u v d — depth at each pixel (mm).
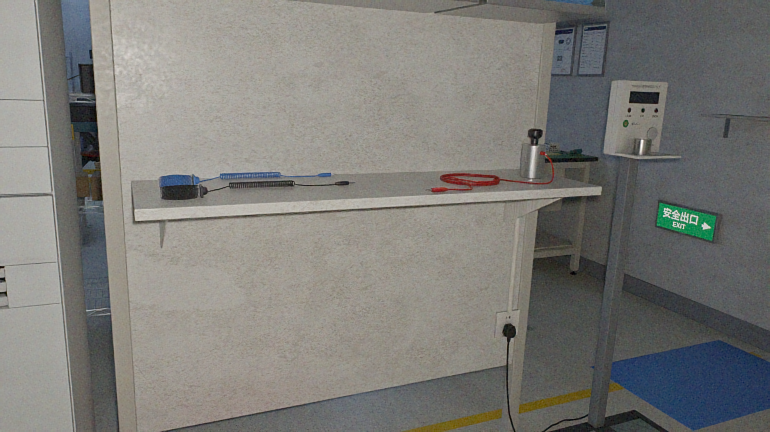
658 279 3223
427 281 1725
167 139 1349
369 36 1491
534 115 1751
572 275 3685
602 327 1946
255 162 1443
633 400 2219
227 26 1349
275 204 1156
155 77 1311
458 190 1357
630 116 1756
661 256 3196
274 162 1462
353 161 1548
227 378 1536
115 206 1328
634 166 1814
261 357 1563
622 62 3365
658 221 3169
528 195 1405
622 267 1888
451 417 2060
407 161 1612
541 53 1710
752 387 2345
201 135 1378
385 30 1505
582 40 3635
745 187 2741
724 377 2420
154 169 1352
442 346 1799
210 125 1381
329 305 1611
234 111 1397
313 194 1251
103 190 1311
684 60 2997
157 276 1407
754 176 2699
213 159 1401
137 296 1398
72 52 8934
